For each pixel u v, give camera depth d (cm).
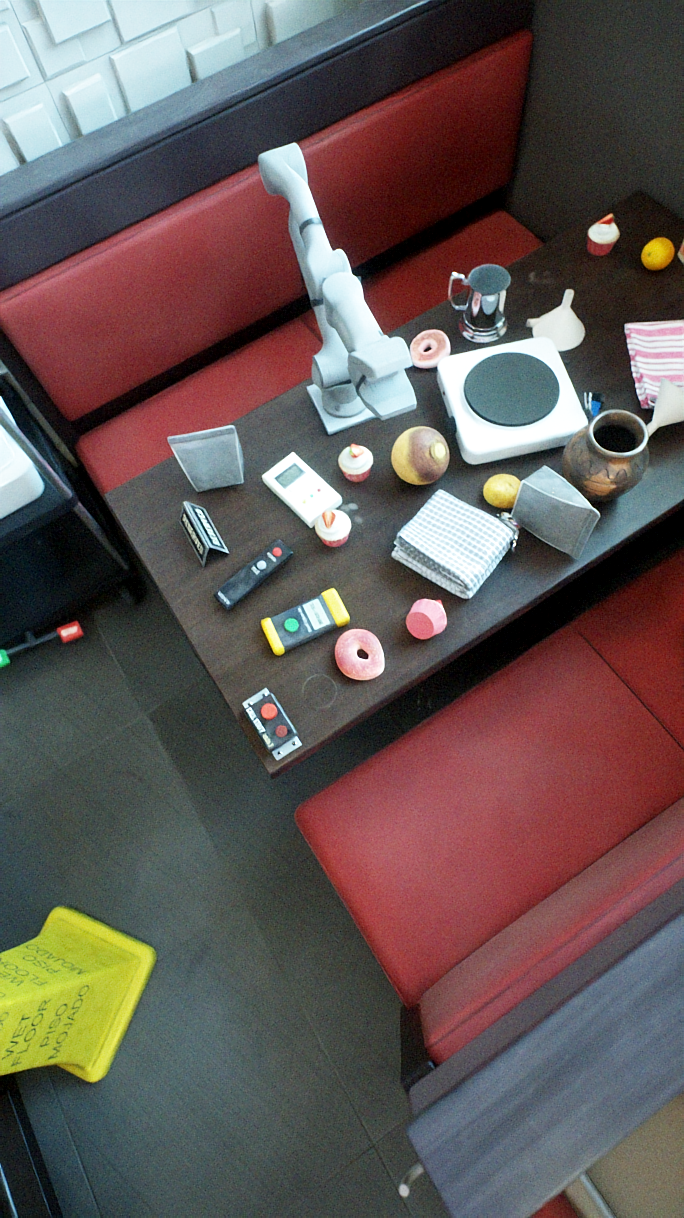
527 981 83.3
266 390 183.8
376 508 132.9
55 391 165.5
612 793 133.7
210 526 133.1
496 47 161.3
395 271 197.5
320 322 129.5
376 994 163.3
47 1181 153.3
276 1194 149.5
